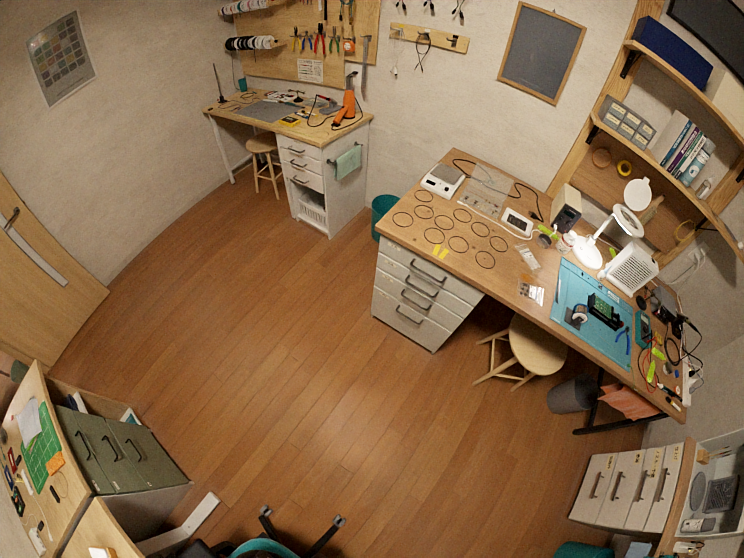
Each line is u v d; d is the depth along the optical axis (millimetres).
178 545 667
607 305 704
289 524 873
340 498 970
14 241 592
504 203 975
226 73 1447
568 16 483
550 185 1016
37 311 842
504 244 851
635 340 664
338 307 1505
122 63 781
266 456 1046
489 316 1529
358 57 1068
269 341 1366
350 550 825
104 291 1348
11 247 577
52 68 404
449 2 682
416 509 953
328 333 1418
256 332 1386
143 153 1277
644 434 1054
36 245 748
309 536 850
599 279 799
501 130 1013
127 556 250
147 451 794
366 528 894
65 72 495
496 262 806
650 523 369
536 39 623
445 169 977
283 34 1121
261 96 1494
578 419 1175
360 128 1334
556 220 888
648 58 349
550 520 864
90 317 1283
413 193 953
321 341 1391
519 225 905
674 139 432
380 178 1678
